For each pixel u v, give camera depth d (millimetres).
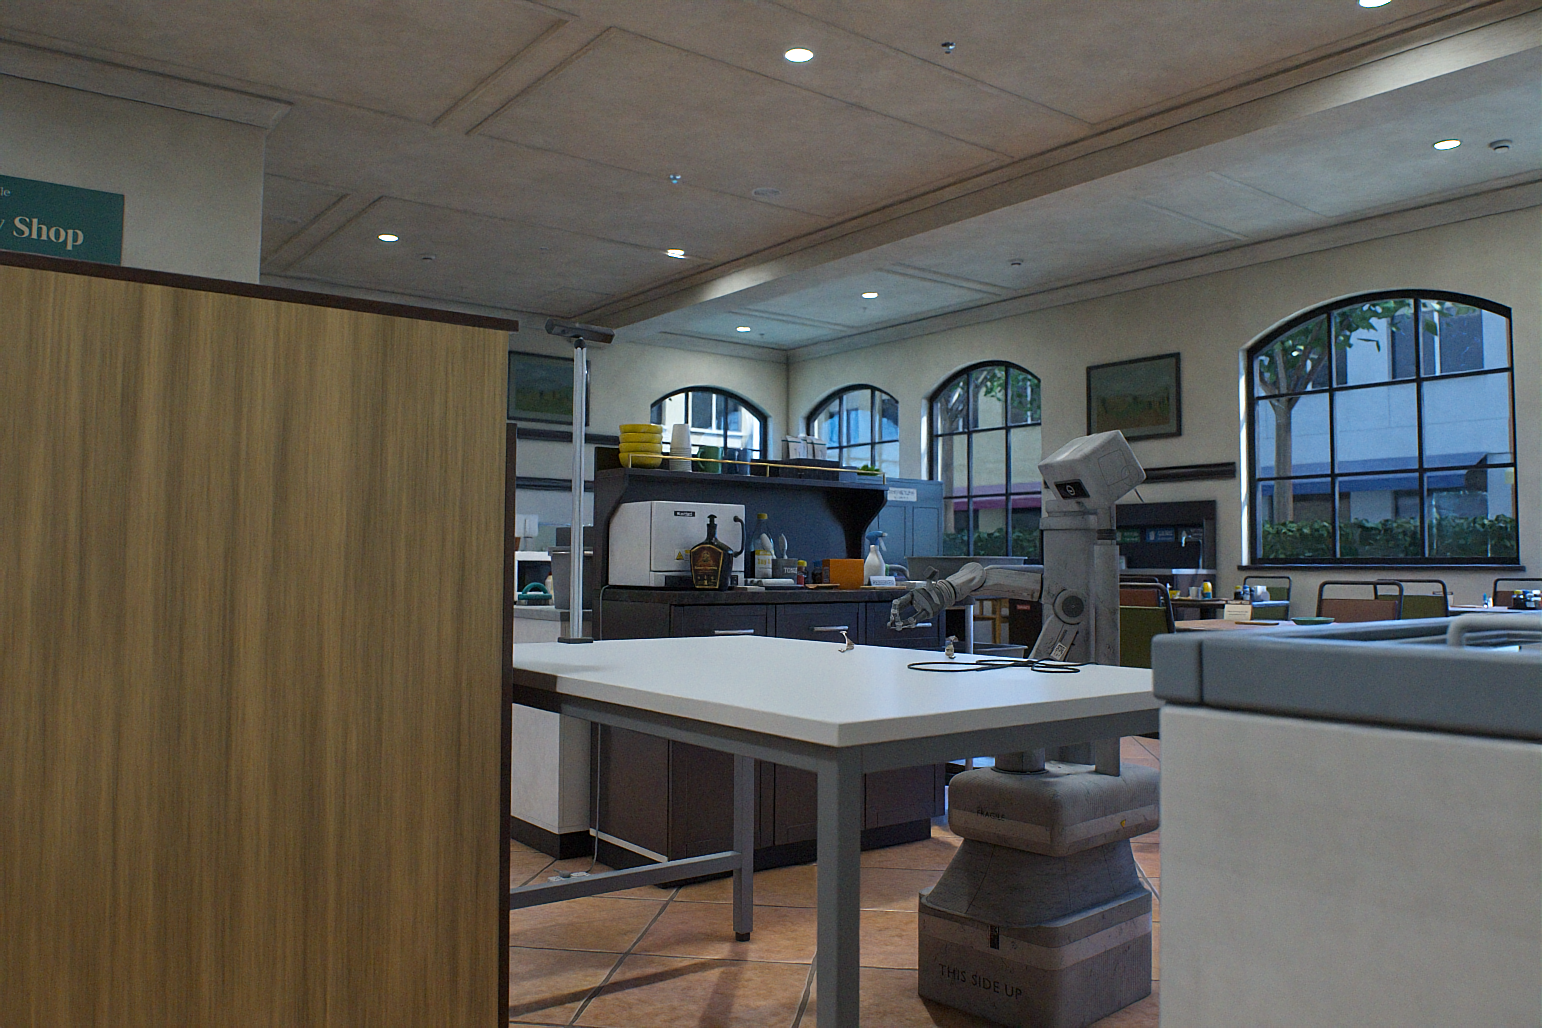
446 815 1681
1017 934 2298
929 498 8319
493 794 1727
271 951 1525
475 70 5308
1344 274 7599
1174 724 1070
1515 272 6755
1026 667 2030
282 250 8314
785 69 5292
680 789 3277
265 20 4790
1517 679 837
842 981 1302
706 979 2571
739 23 4838
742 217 7576
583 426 2620
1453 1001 864
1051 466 2484
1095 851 2447
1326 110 5111
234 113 5577
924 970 2467
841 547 4278
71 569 1402
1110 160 6032
